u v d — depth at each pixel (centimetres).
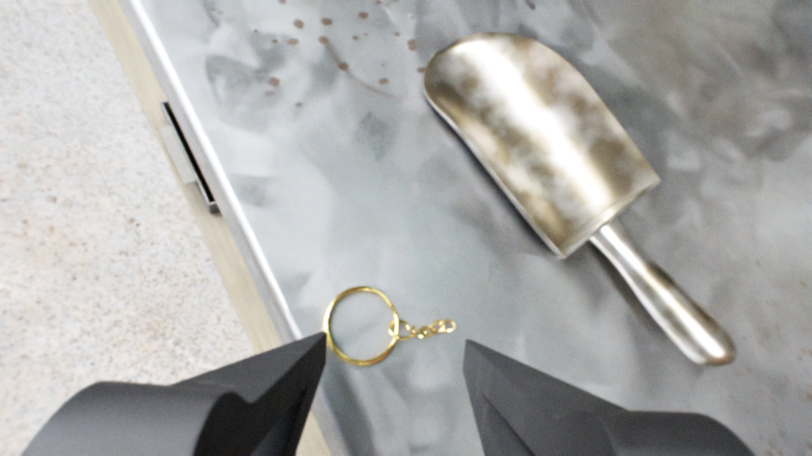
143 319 88.0
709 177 23.0
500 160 18.6
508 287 17.3
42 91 95.1
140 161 96.7
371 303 15.3
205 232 73.3
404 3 20.0
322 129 16.8
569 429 7.7
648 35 24.9
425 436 14.6
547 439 8.4
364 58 18.4
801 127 26.4
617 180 18.6
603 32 23.8
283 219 15.2
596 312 18.3
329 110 17.1
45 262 86.0
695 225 21.6
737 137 24.6
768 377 20.0
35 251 86.1
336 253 15.5
